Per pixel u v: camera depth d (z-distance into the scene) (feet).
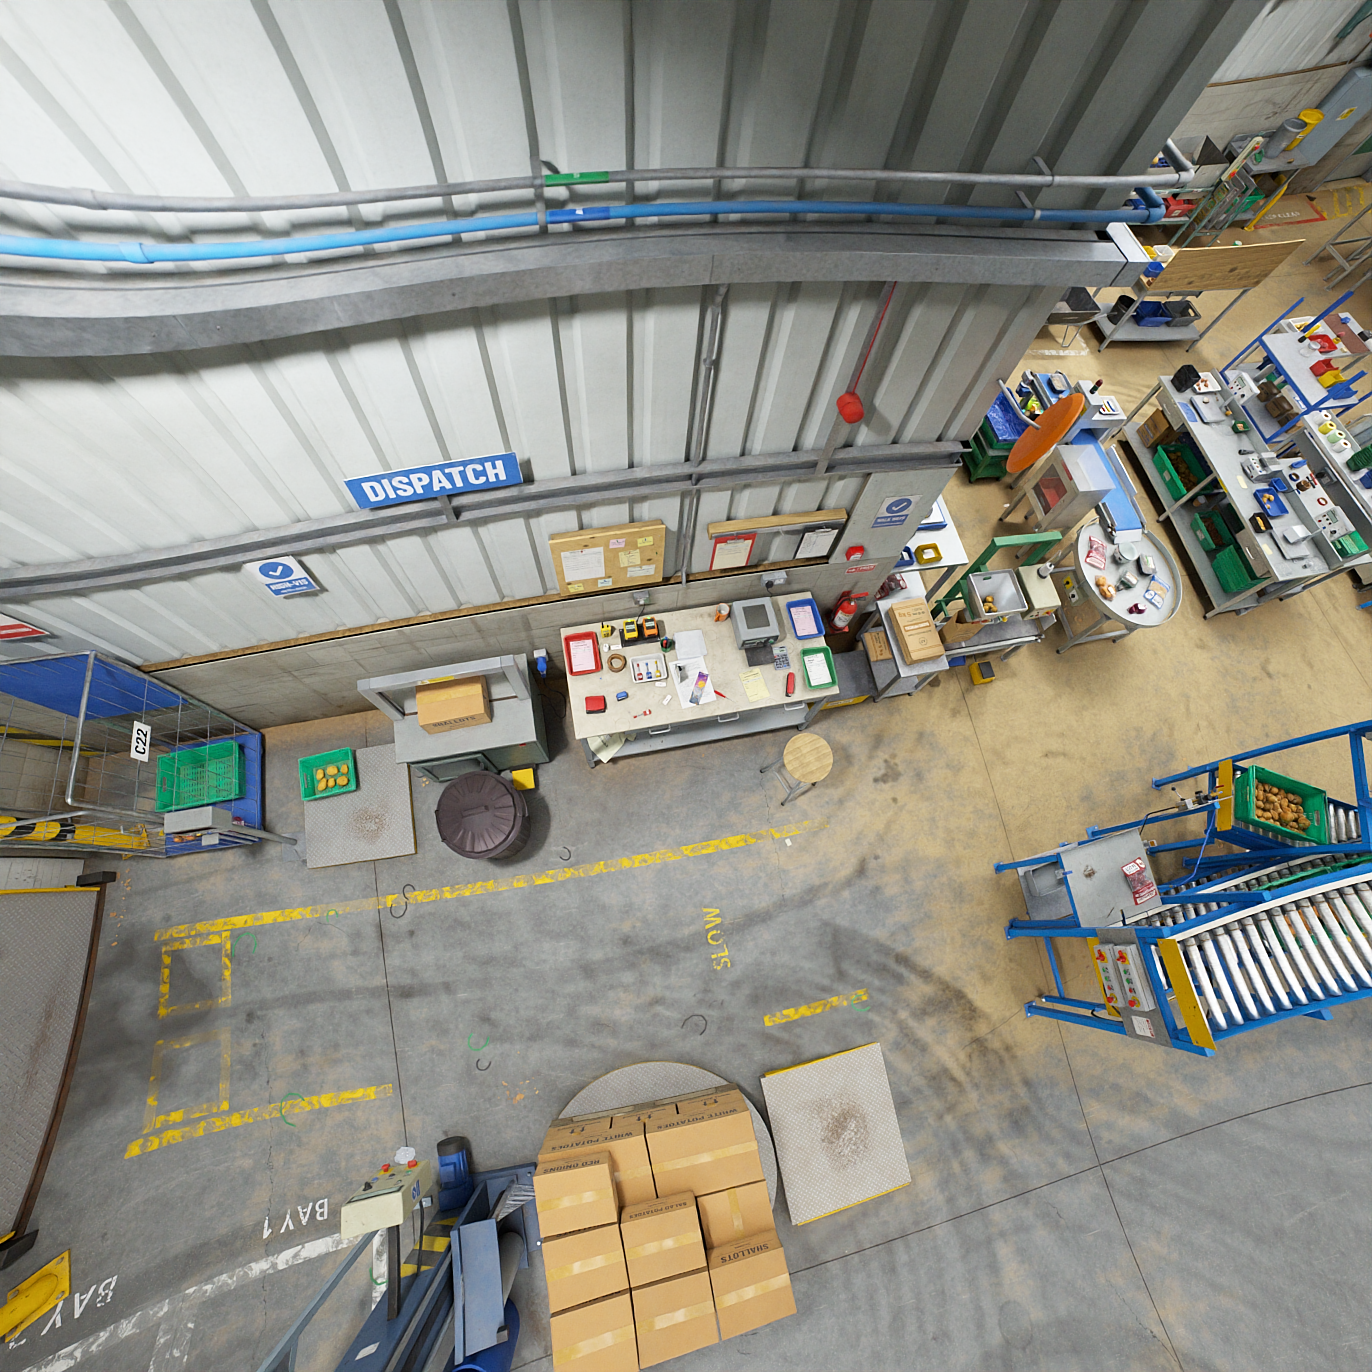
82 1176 11.074
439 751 12.127
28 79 3.968
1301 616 18.692
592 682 12.562
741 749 15.417
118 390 5.866
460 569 10.557
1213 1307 11.975
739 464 9.306
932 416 9.240
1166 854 15.376
